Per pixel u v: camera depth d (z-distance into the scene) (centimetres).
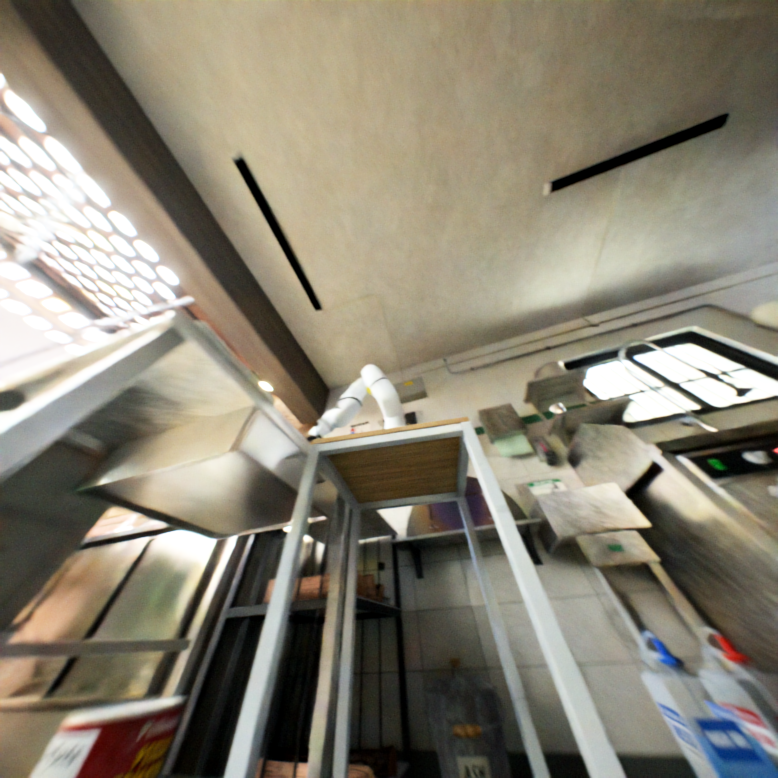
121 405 58.7
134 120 135.8
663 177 176.4
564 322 255.7
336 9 123.7
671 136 157.5
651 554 87.8
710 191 183.5
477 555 65.8
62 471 62.0
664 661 67.4
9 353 321.1
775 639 69.1
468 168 168.1
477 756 71.1
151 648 65.1
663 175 175.6
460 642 108.5
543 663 96.9
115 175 128.9
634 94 148.2
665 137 158.5
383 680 107.4
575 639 98.8
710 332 189.1
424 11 125.2
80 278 310.8
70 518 61.3
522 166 168.7
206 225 169.5
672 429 145.5
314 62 134.6
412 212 183.8
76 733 30.1
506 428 169.1
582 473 135.9
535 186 176.6
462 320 248.5
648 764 76.1
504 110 150.2
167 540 110.3
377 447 56.3
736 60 141.0
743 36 135.3
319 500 72.3
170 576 95.9
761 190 184.6
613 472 110.1
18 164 202.1
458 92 144.4
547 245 203.9
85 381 30.1
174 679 68.4
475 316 246.1
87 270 292.3
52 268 320.6
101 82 123.0
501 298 234.2
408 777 83.5
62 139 119.6
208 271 161.7
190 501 65.6
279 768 69.4
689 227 199.6
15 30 99.0
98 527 252.9
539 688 92.9
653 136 161.3
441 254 204.9
